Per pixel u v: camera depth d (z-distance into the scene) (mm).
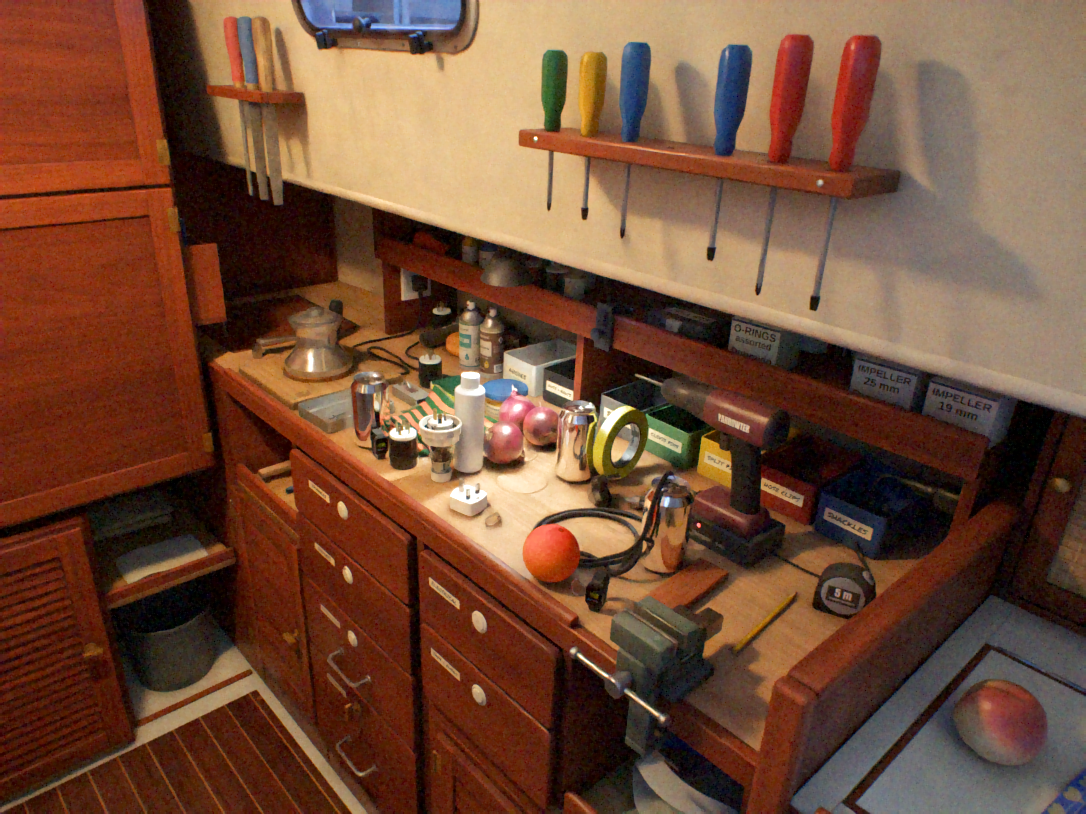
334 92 1305
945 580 838
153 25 1758
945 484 1070
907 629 828
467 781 1270
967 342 692
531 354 1729
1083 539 949
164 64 1809
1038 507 972
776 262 804
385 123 1231
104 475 1636
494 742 1172
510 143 1031
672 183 860
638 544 1066
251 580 1871
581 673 1025
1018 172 605
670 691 873
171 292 1602
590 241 998
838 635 745
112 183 1467
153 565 1895
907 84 638
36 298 1450
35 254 1426
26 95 1341
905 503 1250
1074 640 964
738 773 823
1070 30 544
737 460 1107
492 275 1236
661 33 789
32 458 1536
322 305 2159
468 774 1261
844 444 1442
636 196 907
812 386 1094
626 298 1574
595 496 1241
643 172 884
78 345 1524
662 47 795
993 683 794
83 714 1763
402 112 1184
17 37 1307
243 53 1369
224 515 1948
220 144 1766
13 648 1614
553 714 1038
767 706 876
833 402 1076
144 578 1819
